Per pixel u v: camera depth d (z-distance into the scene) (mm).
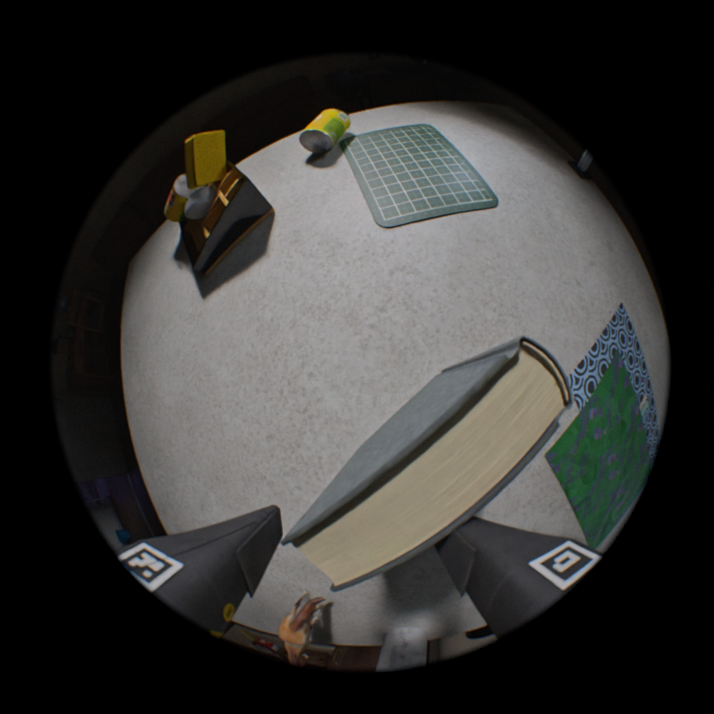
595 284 249
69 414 969
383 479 86
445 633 227
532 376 78
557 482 242
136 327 441
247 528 72
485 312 289
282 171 385
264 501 326
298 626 191
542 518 238
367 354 315
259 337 349
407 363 304
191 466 362
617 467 205
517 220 287
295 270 348
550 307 269
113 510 1813
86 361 1435
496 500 261
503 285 287
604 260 243
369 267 325
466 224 303
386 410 304
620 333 230
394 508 85
